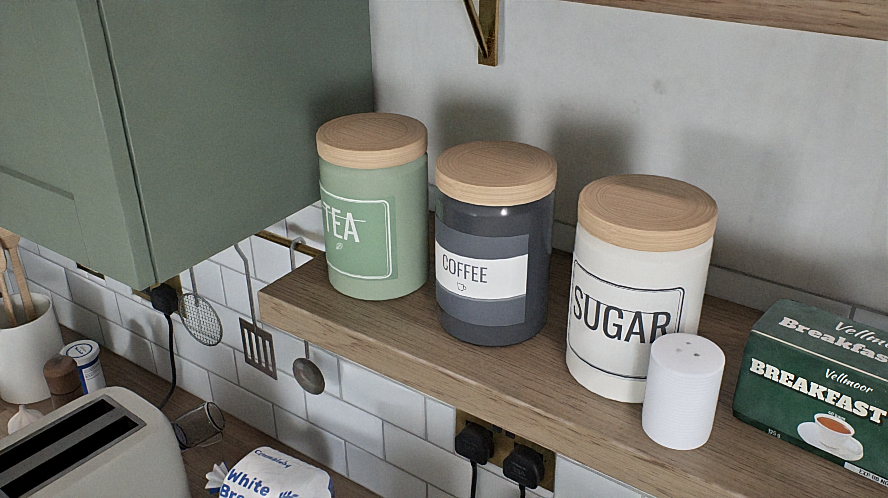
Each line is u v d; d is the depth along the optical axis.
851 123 0.646
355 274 0.746
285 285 0.786
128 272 0.716
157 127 0.685
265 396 1.302
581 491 0.974
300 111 0.821
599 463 0.608
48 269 1.571
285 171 0.826
